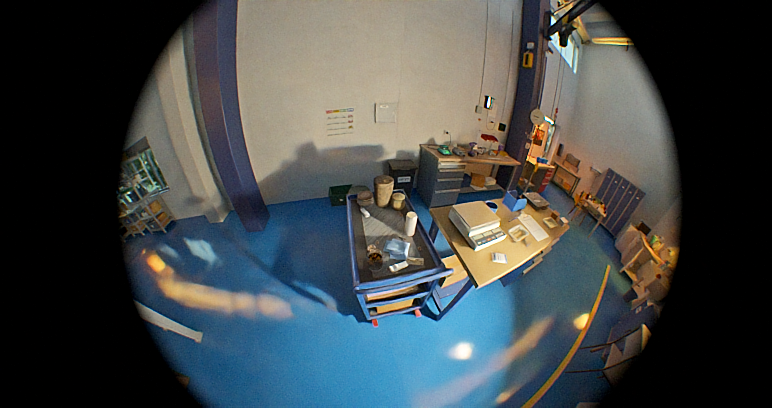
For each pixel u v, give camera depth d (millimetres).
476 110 2483
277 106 1623
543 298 1280
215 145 999
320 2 841
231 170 1266
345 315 1243
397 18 1291
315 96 1763
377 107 2077
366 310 950
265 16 665
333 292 1422
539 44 1291
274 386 478
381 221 1148
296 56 1286
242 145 1370
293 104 1708
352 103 2002
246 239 1713
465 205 1055
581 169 3340
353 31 1307
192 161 1070
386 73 1849
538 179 3471
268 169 2103
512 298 1375
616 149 1782
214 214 1701
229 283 1097
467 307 1360
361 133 2318
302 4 770
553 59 1836
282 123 1803
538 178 3466
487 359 868
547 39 1169
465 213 983
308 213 2369
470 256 843
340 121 2100
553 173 4686
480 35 1574
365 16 1182
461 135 2781
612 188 2010
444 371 835
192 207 1625
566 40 739
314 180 2518
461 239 950
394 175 2470
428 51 1729
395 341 1086
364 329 1155
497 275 729
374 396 639
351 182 2757
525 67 1812
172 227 1246
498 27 1439
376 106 2064
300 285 1404
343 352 939
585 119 2642
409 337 1123
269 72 1260
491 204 1229
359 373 800
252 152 1828
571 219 2634
